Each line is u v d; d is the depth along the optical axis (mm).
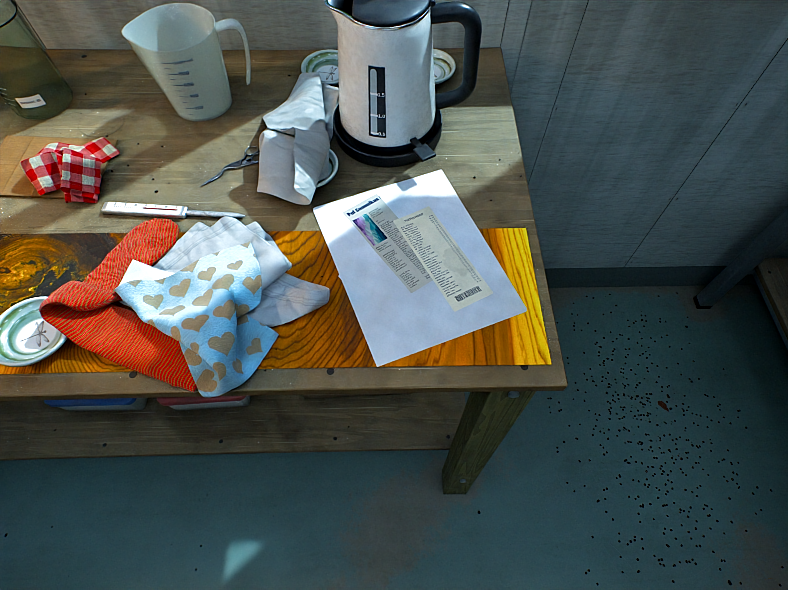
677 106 1100
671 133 1164
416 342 646
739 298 1720
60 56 948
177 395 624
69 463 1447
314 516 1372
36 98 828
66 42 956
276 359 635
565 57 994
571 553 1327
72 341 648
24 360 621
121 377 625
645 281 1718
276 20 921
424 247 721
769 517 1374
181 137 841
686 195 1348
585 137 1168
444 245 724
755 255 1434
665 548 1334
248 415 1271
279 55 953
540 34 952
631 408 1525
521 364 631
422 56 692
